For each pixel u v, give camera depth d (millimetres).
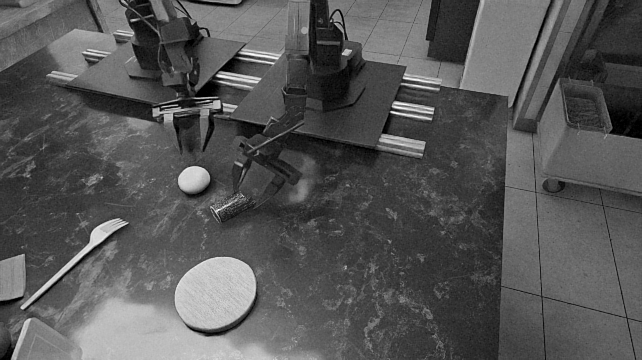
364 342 633
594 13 1878
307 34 736
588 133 1683
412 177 892
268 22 3495
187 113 897
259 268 733
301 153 957
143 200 859
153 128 1039
